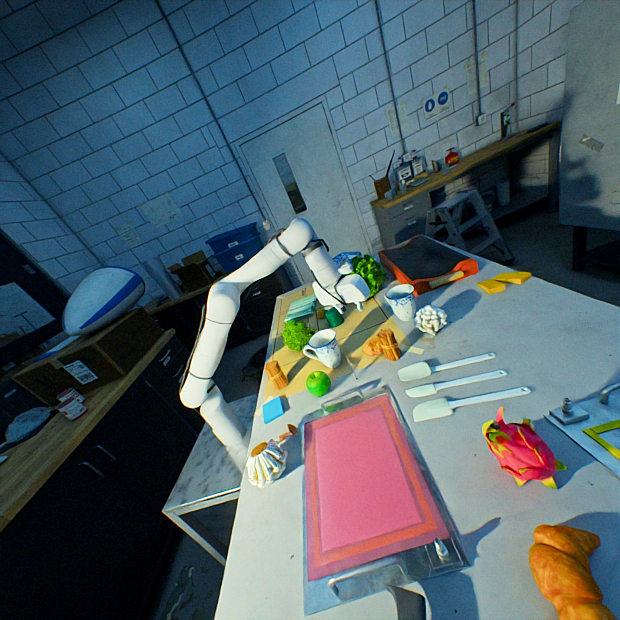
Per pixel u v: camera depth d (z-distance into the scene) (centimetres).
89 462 136.3
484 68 315.3
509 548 43.9
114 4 277.7
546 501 46.7
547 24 276.8
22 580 106.5
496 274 105.4
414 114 326.7
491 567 43.1
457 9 294.4
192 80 300.6
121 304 195.1
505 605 40.0
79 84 298.4
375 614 43.8
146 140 319.7
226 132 320.6
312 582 49.4
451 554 44.4
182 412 202.7
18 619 103.5
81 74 295.4
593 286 205.7
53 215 341.4
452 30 300.3
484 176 361.5
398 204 307.1
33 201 326.8
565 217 206.1
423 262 131.5
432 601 42.6
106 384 175.5
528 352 71.0
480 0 293.6
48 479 121.0
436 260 126.3
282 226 368.5
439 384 71.7
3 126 310.3
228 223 362.3
